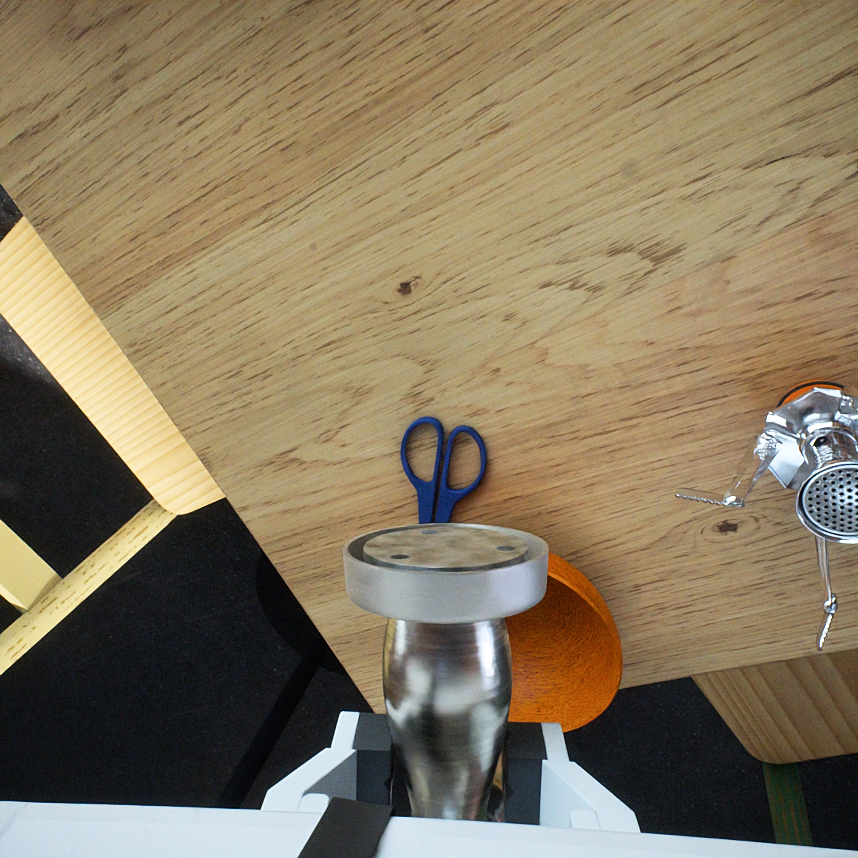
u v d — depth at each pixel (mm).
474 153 343
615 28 306
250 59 355
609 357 367
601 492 401
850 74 290
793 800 795
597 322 361
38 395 1531
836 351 335
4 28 385
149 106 380
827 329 332
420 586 158
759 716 794
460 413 405
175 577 1655
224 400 449
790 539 381
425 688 169
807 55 292
